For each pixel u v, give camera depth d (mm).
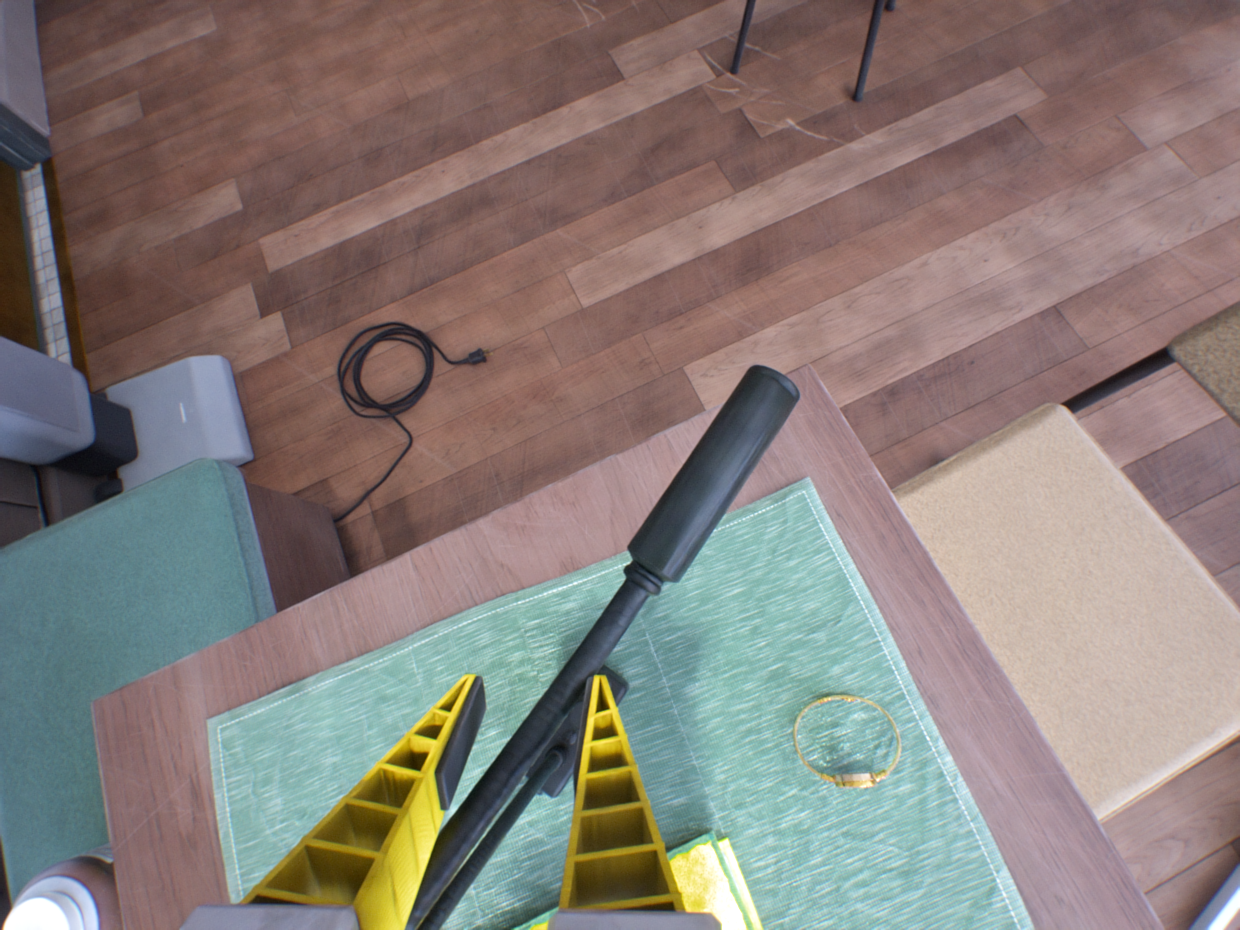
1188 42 1428
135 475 1235
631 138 1492
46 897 532
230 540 785
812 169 1414
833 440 445
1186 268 1250
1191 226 1278
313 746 411
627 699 402
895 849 362
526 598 429
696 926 84
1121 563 665
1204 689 620
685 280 1353
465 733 138
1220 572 1067
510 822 280
